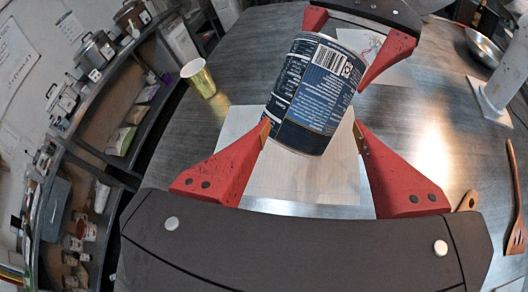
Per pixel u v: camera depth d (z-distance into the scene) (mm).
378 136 303
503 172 157
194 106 469
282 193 294
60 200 599
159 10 1898
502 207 128
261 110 401
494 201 147
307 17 203
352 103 356
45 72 688
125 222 51
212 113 435
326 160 306
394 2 136
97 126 1391
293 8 700
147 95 1620
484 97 241
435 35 429
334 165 298
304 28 203
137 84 1869
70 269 769
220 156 97
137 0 1154
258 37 596
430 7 158
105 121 1489
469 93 281
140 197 63
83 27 959
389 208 57
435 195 51
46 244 592
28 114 573
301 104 156
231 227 50
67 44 847
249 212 56
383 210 62
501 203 134
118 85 1598
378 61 150
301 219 51
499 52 235
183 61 1792
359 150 108
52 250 639
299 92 155
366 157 91
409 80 351
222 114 425
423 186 57
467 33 332
